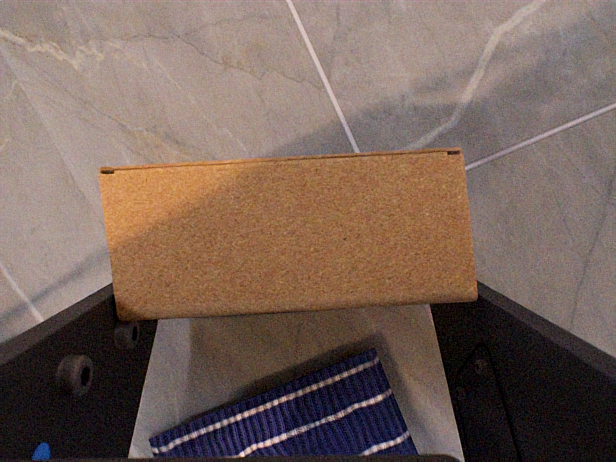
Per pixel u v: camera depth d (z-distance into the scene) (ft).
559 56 0.541
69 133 0.531
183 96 0.536
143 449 0.488
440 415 0.491
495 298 0.272
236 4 0.551
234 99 0.536
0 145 0.530
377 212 0.286
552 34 0.545
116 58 0.543
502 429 0.250
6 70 0.541
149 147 0.529
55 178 0.525
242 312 0.282
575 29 0.546
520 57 0.541
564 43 0.543
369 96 0.536
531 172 0.524
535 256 0.512
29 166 0.527
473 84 0.537
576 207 0.519
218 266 0.282
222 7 0.550
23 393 0.189
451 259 0.282
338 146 0.529
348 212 0.286
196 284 0.280
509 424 0.240
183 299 0.279
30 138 0.531
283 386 0.488
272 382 0.496
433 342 0.501
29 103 0.536
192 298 0.279
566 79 0.538
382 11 0.549
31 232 0.517
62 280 0.510
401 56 0.542
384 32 0.546
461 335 0.312
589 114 0.533
